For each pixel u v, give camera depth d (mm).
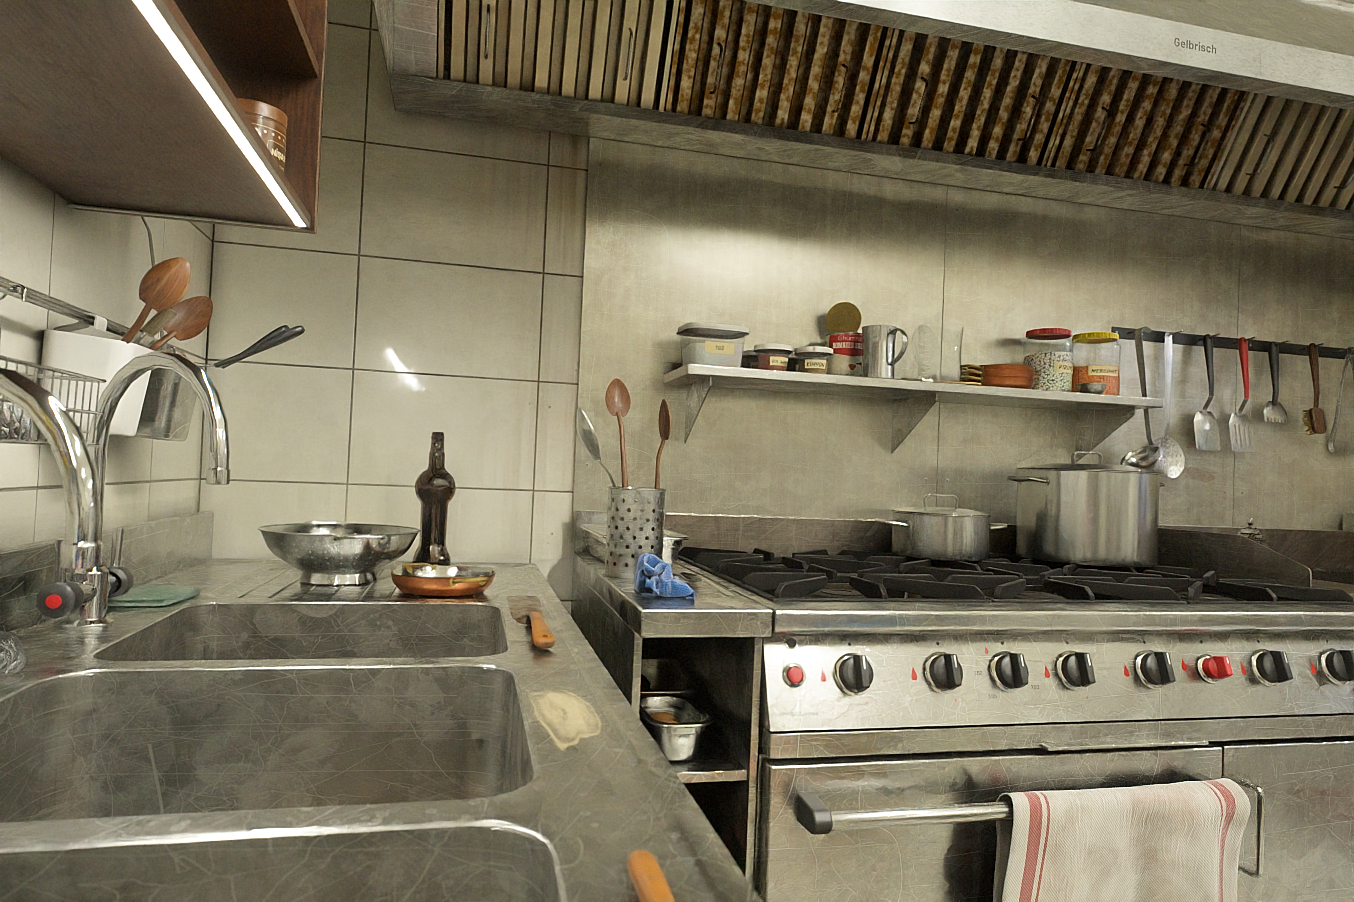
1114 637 1404
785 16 1885
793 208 2080
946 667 1285
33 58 726
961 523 1815
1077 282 2270
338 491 1828
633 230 1984
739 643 1312
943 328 2173
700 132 1908
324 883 500
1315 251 2462
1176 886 1275
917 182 2161
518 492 1919
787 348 1860
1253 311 2407
